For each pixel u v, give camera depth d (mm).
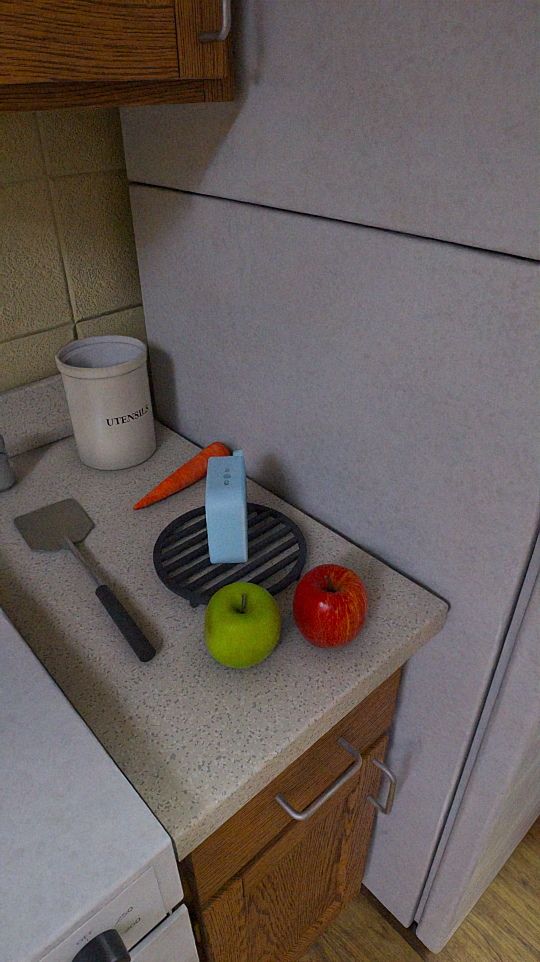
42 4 436
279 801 616
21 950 361
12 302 832
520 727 665
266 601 569
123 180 867
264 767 505
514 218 457
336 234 592
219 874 606
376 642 609
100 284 910
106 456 861
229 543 649
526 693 639
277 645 607
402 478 654
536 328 478
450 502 617
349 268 597
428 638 652
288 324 695
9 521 779
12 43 434
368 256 574
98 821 427
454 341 540
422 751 826
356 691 574
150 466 885
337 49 512
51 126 771
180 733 526
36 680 529
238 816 578
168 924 460
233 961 754
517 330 491
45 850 411
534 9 392
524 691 640
